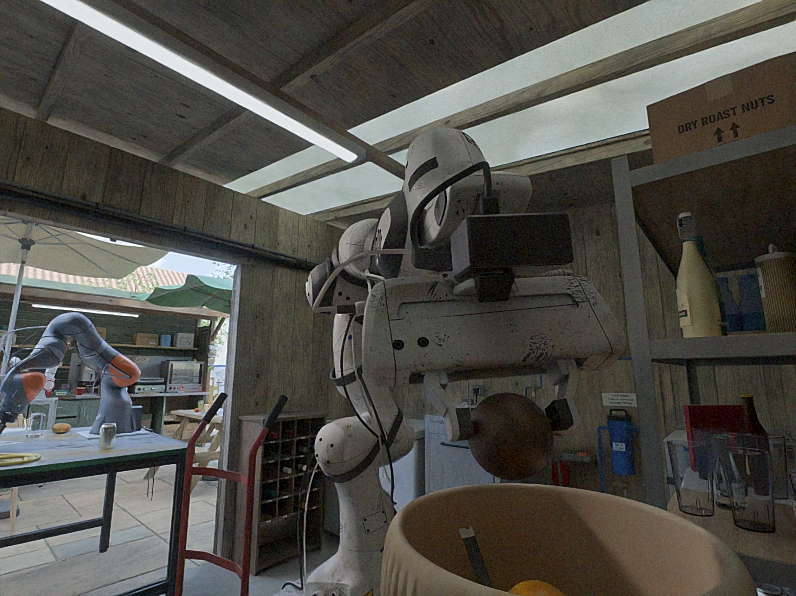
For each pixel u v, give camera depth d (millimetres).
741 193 962
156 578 2320
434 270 336
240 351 2788
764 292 1017
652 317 2301
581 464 2423
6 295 4932
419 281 304
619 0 1189
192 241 2575
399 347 281
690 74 1495
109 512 2702
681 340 775
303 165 2617
